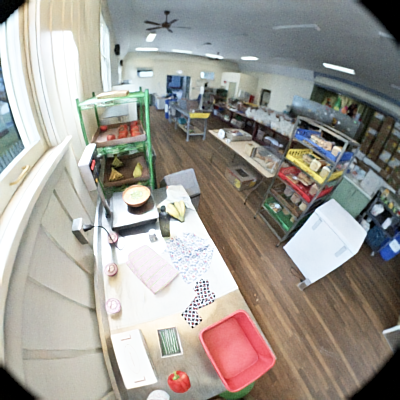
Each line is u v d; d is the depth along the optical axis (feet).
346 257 3.336
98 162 2.572
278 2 3.904
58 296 1.066
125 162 4.746
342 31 3.616
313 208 5.538
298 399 1.577
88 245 2.365
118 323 1.704
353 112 11.344
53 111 1.404
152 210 3.181
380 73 4.801
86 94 3.018
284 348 3.107
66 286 1.238
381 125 9.935
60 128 1.650
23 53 0.651
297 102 18.709
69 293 1.240
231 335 1.716
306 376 2.152
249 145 7.215
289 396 1.758
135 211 3.113
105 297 1.969
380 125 9.869
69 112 2.050
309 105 17.017
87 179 2.069
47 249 1.123
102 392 0.701
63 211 1.665
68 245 1.595
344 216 4.153
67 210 1.790
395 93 5.411
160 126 17.706
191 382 1.178
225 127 19.635
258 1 4.421
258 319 3.990
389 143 9.190
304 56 11.253
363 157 12.362
